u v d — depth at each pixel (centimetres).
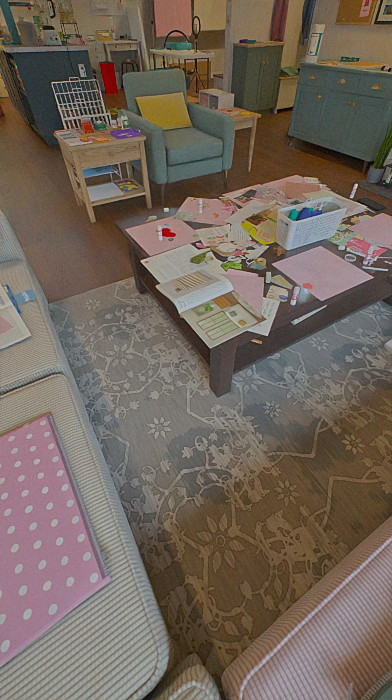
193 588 93.7
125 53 695.3
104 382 145.7
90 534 64.4
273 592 93.1
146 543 101.5
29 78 361.9
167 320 175.3
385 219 163.5
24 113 439.2
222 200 178.9
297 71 510.1
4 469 73.9
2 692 51.1
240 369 135.0
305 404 137.1
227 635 86.9
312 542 101.6
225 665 83.1
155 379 146.8
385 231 154.8
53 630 55.7
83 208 278.7
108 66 628.6
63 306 184.0
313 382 145.3
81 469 74.7
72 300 187.8
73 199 292.0
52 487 71.0
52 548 63.0
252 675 52.6
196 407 136.2
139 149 242.1
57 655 53.6
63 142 225.1
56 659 53.3
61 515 67.0
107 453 122.1
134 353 158.2
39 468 73.9
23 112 440.6
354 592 59.3
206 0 685.7
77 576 59.4
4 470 73.7
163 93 286.3
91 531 64.8
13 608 56.9
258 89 490.0
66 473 73.1
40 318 112.9
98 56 641.4
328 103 339.3
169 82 284.3
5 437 79.4
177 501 110.0
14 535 64.6
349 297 168.5
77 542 63.5
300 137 383.8
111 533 65.9
